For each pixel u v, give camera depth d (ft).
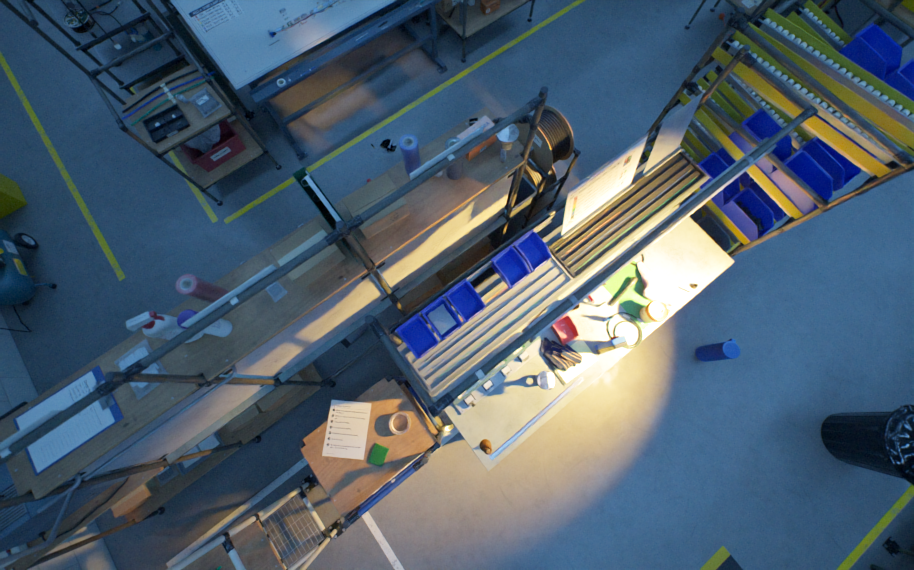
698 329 9.582
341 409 6.502
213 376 4.473
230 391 5.534
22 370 9.162
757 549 8.286
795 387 9.207
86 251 10.102
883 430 7.459
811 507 8.509
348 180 10.693
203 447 8.040
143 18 8.598
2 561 3.772
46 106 11.334
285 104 11.375
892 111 5.133
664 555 8.251
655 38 12.086
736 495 8.570
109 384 3.371
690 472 8.695
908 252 10.154
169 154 10.901
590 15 12.334
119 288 9.831
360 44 8.946
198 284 4.147
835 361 9.377
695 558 8.237
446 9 11.145
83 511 5.829
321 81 11.604
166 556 8.222
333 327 6.147
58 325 9.568
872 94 5.195
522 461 8.748
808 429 8.951
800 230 10.317
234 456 8.761
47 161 10.832
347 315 6.113
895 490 8.606
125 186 10.624
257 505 8.491
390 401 6.543
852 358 9.398
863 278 9.955
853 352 9.437
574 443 8.855
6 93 11.456
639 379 9.249
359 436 6.387
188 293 4.099
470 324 5.616
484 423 6.186
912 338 9.535
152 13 9.957
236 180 10.684
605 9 12.404
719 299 9.793
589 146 11.010
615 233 5.978
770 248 10.175
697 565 8.202
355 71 11.708
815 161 5.712
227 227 10.298
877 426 7.706
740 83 6.481
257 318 4.650
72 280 9.886
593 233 6.012
